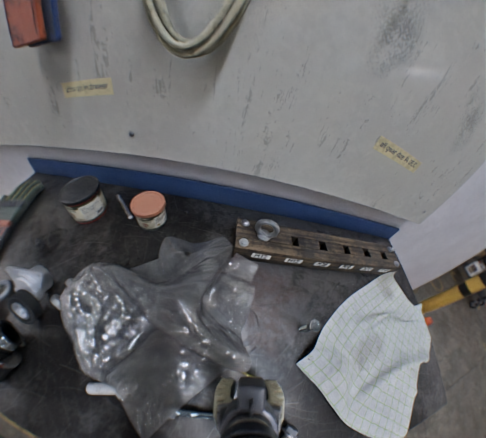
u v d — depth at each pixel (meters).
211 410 0.171
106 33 0.143
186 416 0.151
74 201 0.264
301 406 0.190
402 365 0.225
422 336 0.291
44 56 0.139
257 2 0.130
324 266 0.368
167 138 0.286
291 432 0.149
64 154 0.343
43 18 0.075
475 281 0.650
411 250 0.610
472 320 1.254
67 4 0.093
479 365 0.815
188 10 0.137
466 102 0.155
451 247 0.585
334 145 0.277
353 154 0.285
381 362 0.246
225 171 0.390
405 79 0.169
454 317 1.259
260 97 0.230
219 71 0.202
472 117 0.168
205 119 0.260
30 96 0.182
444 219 0.444
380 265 0.372
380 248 0.417
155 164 0.379
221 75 0.207
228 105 0.242
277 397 0.131
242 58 0.188
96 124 0.254
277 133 0.273
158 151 0.307
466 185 0.323
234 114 0.253
